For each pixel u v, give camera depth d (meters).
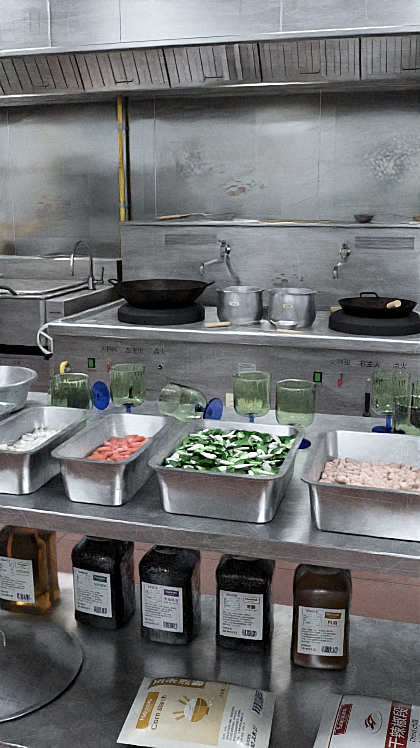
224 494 1.334
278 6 2.764
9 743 1.605
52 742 1.609
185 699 1.648
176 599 1.928
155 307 3.678
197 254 4.275
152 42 2.912
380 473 1.466
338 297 4.111
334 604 1.814
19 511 1.410
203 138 4.267
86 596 2.031
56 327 3.530
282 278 4.172
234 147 4.231
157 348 3.466
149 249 4.348
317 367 3.277
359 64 3.739
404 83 3.850
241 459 1.425
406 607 2.511
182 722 1.578
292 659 1.889
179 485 1.354
